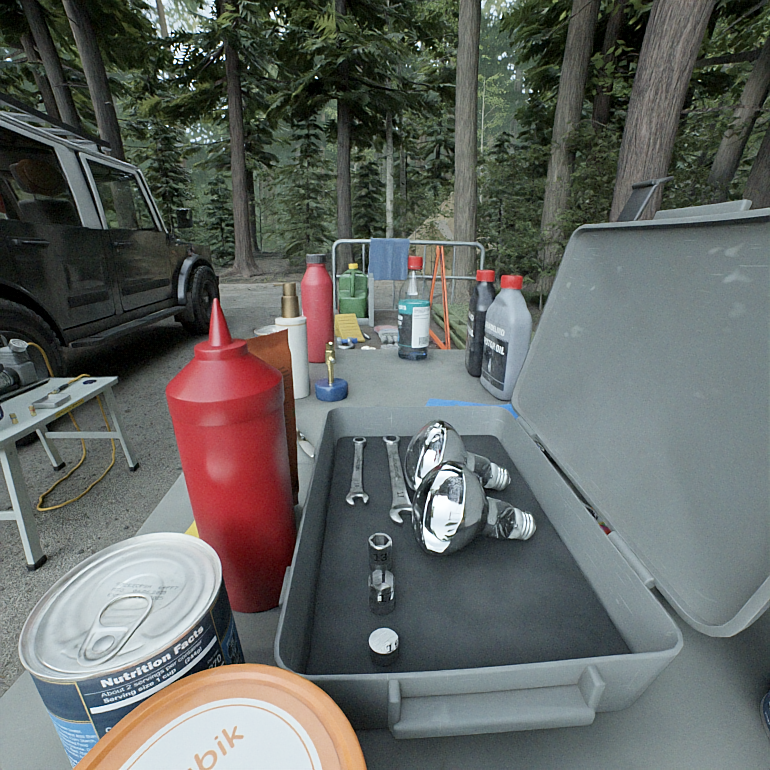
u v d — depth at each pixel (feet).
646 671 0.687
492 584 0.986
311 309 2.980
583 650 0.801
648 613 0.789
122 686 0.502
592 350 1.313
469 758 0.696
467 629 0.860
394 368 3.039
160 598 0.609
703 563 0.751
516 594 0.953
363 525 1.205
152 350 13.176
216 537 0.900
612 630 0.844
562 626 0.859
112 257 9.745
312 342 3.073
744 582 0.672
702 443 0.819
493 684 0.669
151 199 11.907
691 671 0.848
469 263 23.487
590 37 18.822
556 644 0.817
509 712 0.644
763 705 0.784
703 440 0.819
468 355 2.902
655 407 0.980
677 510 0.841
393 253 7.844
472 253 23.421
